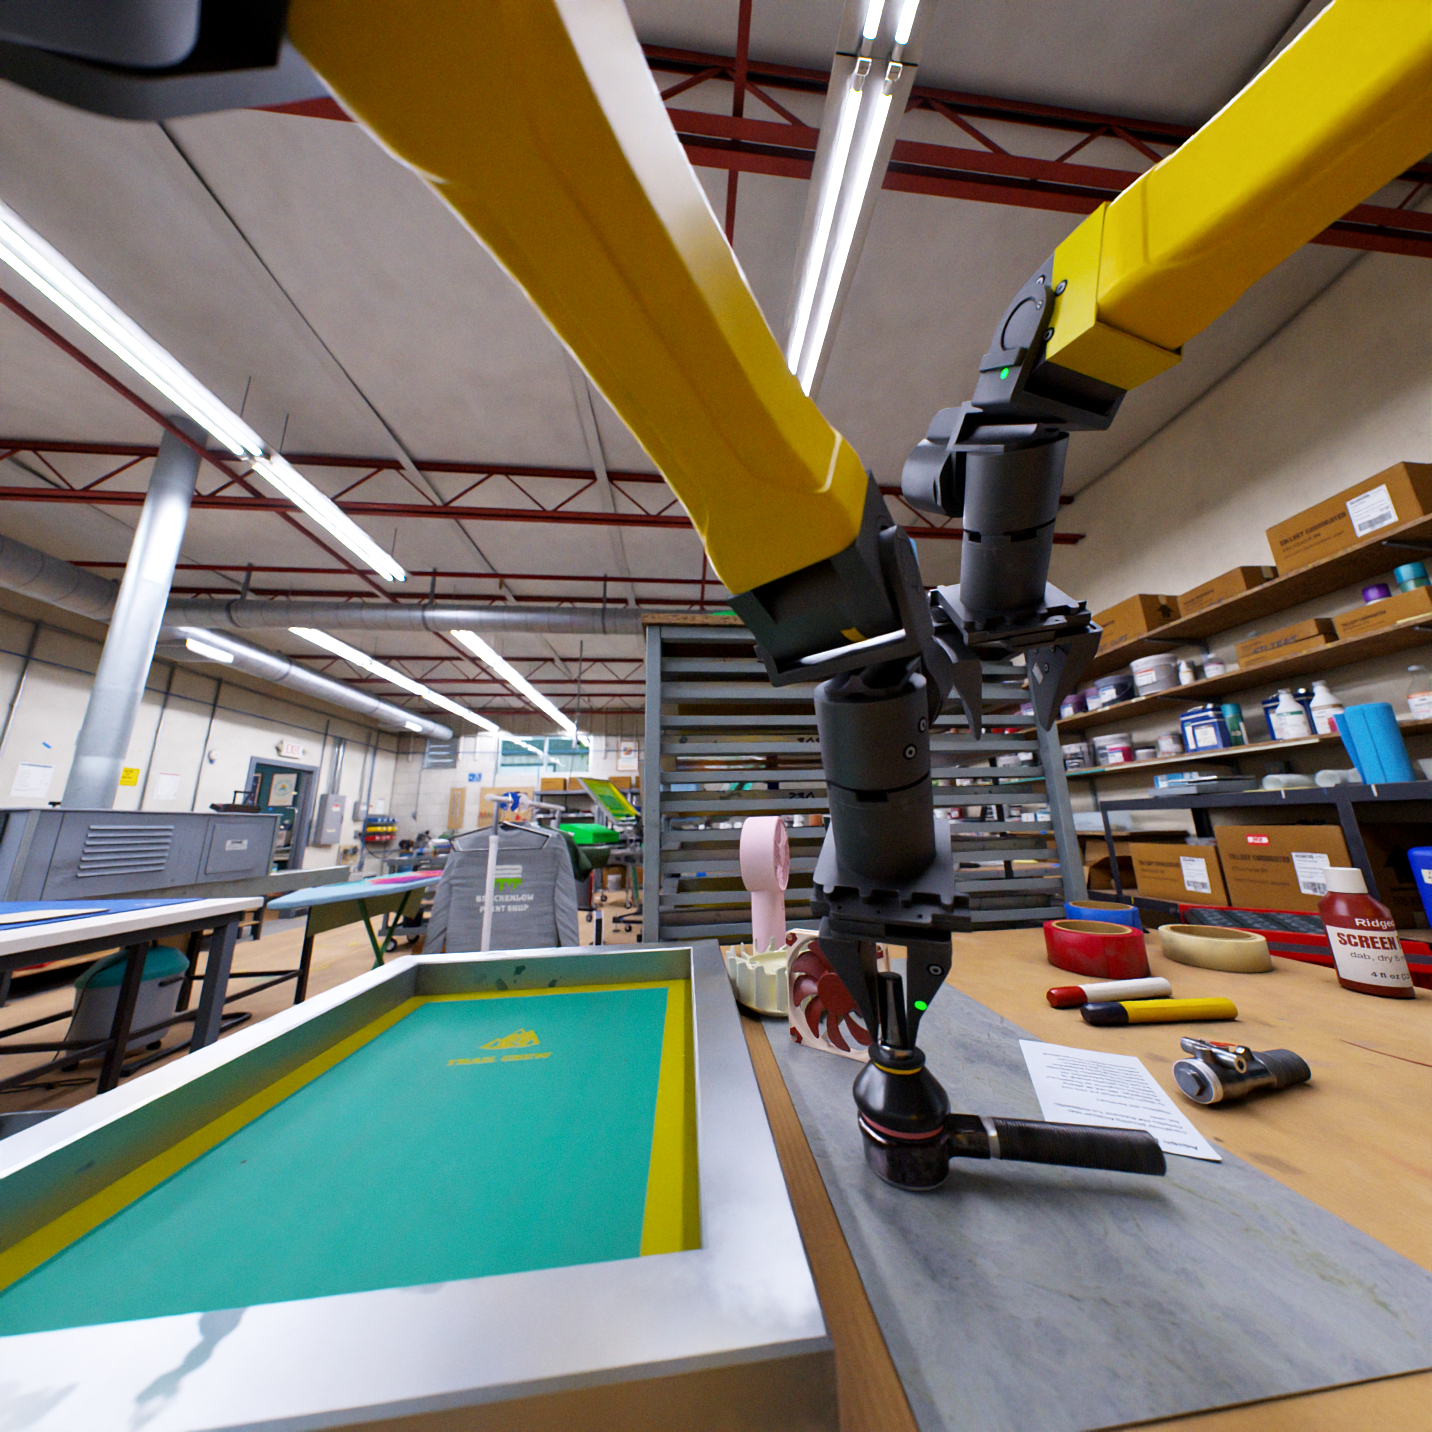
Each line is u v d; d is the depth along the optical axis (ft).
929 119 5.235
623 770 29.549
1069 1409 0.489
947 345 7.569
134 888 6.764
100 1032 7.397
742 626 3.017
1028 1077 1.115
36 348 7.219
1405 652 6.201
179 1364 0.446
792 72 4.826
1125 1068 1.146
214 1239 0.726
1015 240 6.271
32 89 0.277
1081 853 10.187
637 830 15.503
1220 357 7.883
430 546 12.458
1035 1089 1.062
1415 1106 0.973
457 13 0.316
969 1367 0.529
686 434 0.514
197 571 13.428
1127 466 10.075
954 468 1.088
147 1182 0.851
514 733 29.394
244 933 17.707
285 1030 1.222
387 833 27.380
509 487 10.599
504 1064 1.246
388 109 0.362
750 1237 0.566
